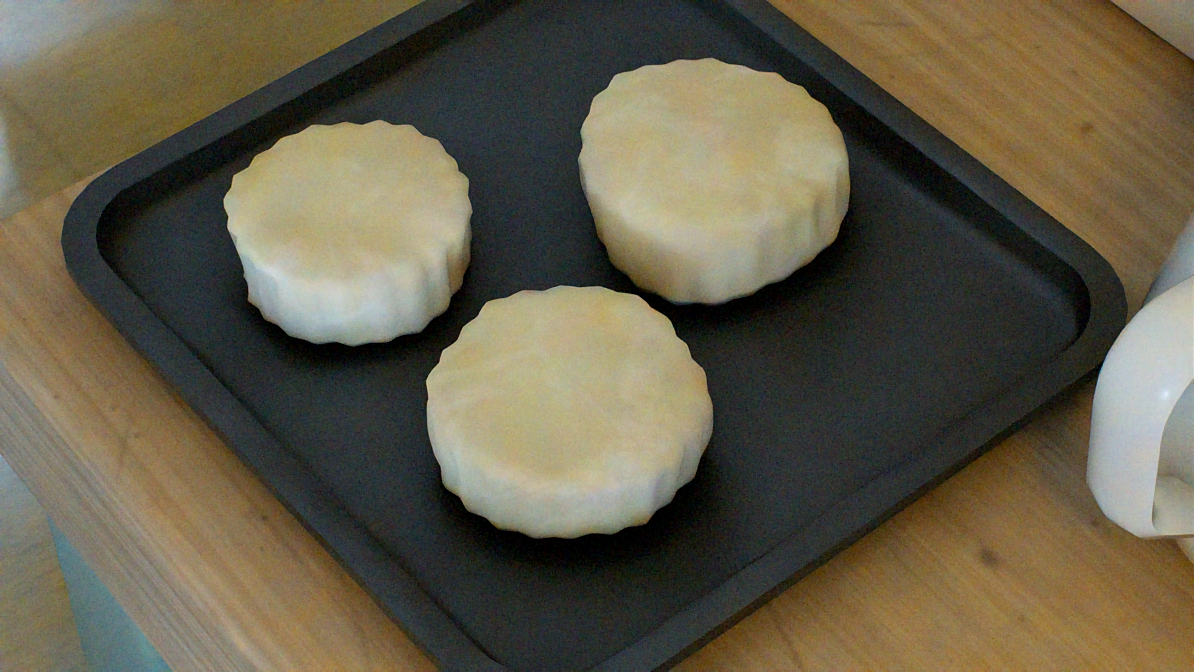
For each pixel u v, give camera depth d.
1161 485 0.534
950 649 0.565
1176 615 0.569
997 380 0.611
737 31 0.685
